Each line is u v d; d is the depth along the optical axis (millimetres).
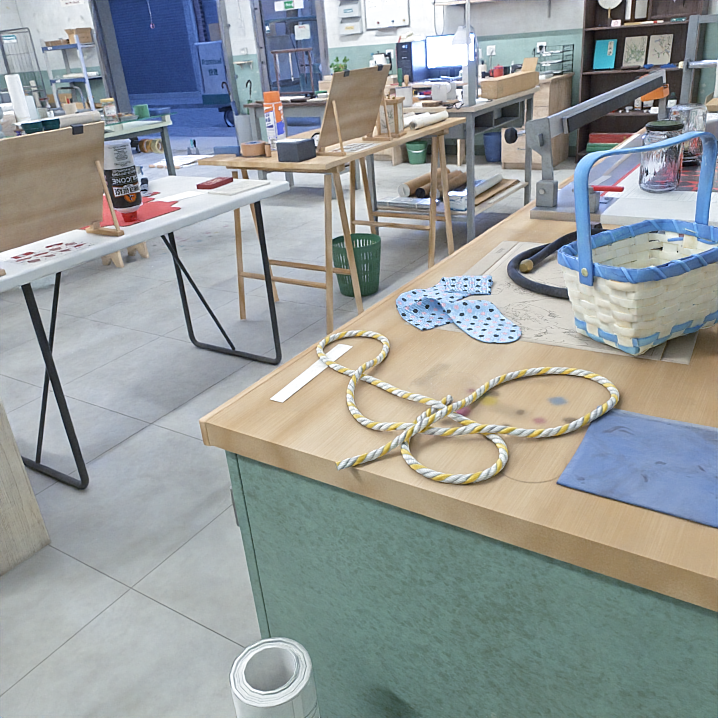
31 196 1822
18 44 9939
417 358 847
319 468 673
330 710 878
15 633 1622
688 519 541
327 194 2848
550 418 696
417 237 4407
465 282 1057
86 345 3210
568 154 6457
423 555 664
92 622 1634
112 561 1825
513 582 613
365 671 799
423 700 759
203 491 2079
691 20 2440
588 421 672
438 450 660
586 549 536
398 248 4220
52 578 1784
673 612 534
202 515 1973
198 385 2734
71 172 1891
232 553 1815
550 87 5685
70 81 9337
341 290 3543
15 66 9958
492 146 6464
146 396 2684
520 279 1035
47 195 1863
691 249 858
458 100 3950
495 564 617
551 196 1379
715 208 1284
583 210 749
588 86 6055
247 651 756
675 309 773
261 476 756
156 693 1439
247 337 3139
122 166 2059
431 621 697
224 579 1729
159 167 7877
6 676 1510
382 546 692
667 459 611
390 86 6417
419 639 720
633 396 722
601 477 596
